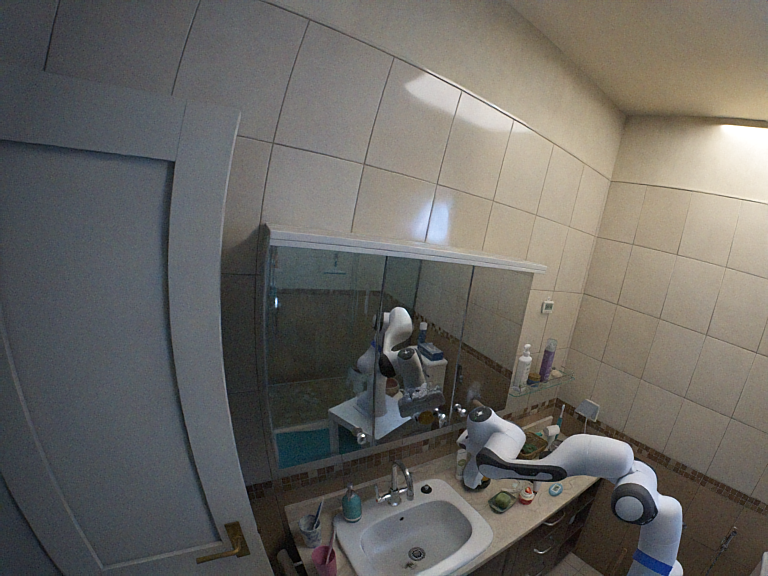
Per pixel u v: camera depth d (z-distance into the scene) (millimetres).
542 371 1647
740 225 1346
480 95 973
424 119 854
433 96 845
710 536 1411
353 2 557
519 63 1035
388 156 814
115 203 284
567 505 1473
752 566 1263
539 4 876
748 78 981
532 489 1407
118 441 340
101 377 309
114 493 327
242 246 584
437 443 1316
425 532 1111
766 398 1289
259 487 724
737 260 1363
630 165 1676
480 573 1028
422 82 799
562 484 1492
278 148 579
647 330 1644
